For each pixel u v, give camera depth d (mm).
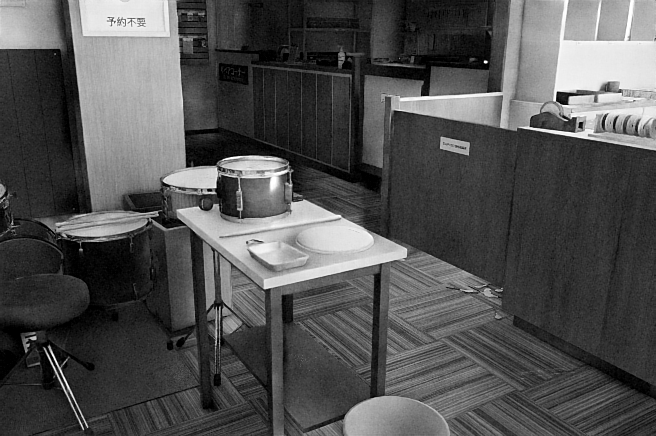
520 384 2240
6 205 2411
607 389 2212
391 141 3246
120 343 2505
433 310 2841
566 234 2332
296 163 6097
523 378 2279
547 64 3490
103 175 2953
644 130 2064
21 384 1991
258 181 1729
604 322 2243
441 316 2780
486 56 7776
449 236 2956
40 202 2998
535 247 2475
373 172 5063
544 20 3464
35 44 2829
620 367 2211
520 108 3658
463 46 8071
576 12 3624
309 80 5685
